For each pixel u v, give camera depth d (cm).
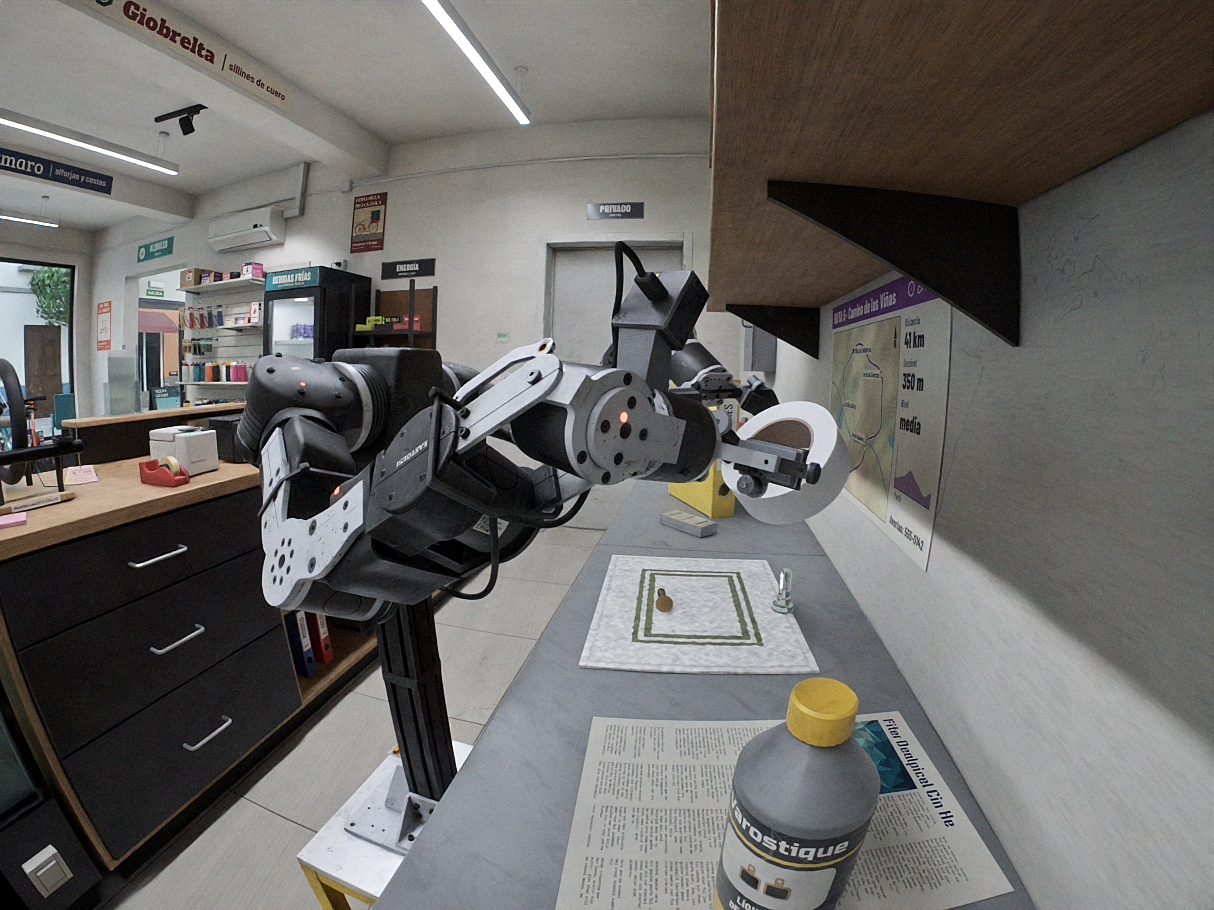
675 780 33.3
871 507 62.6
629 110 298.8
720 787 32.4
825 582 71.3
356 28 187.6
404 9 180.2
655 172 313.1
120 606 71.4
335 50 202.2
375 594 26.2
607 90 272.7
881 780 31.6
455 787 30.8
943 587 40.7
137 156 221.5
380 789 67.1
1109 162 19.8
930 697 39.5
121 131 217.6
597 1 187.8
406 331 310.6
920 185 29.4
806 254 52.9
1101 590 20.9
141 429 120.5
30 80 130.6
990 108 18.3
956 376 41.1
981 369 36.6
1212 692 12.2
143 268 381.3
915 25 13.9
